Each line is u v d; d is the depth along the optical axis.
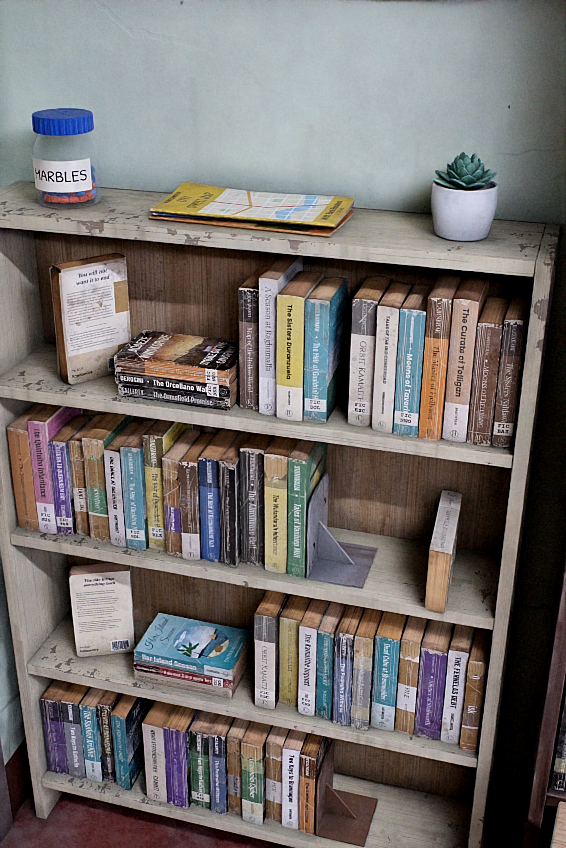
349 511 1.681
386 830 1.810
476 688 1.563
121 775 1.876
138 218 1.416
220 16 1.413
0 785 1.872
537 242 1.325
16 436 1.618
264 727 1.780
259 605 1.648
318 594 1.557
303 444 1.529
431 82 1.372
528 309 1.355
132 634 1.807
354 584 1.556
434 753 1.623
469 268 1.283
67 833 1.928
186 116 1.486
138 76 1.481
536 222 1.406
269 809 1.817
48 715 1.865
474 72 1.351
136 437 1.592
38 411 1.628
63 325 1.518
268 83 1.433
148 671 1.739
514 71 1.337
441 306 1.323
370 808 1.849
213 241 1.365
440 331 1.338
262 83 1.436
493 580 1.571
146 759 1.832
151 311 1.629
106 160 1.550
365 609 1.643
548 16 1.299
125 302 1.561
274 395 1.461
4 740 1.887
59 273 1.482
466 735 1.606
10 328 1.601
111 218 1.416
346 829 1.808
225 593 1.825
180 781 1.824
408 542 1.663
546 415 1.522
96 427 1.619
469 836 1.673
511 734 1.785
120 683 1.755
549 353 1.482
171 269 1.589
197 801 1.849
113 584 1.758
